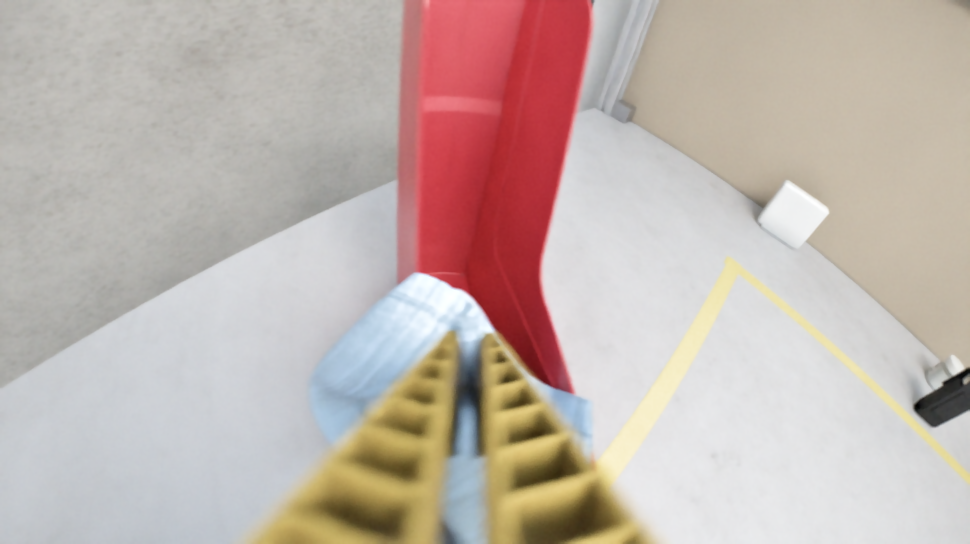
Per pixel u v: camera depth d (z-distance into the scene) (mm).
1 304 404
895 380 431
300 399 306
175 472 240
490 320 355
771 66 543
